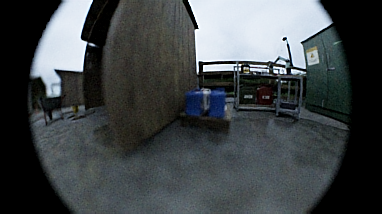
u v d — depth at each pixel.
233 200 0.179
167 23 0.755
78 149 0.278
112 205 0.100
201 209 0.164
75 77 2.712
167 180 0.303
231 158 0.432
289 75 0.738
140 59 0.529
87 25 0.758
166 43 0.811
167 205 0.177
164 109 0.874
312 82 0.735
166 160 0.446
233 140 0.625
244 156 0.423
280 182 0.162
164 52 0.802
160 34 0.688
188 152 0.529
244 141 0.583
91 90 1.889
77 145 0.307
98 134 0.588
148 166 0.378
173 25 0.888
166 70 0.873
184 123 0.999
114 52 0.328
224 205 0.167
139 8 0.364
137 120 0.543
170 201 0.196
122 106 0.428
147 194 0.210
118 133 0.389
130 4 0.281
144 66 0.579
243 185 0.235
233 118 1.154
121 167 0.318
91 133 0.564
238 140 0.613
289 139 0.418
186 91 1.465
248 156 0.414
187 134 0.787
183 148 0.575
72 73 2.408
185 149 0.563
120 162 0.352
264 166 0.297
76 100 2.975
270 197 0.125
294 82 2.198
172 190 0.251
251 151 0.451
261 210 0.093
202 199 0.208
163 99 0.853
